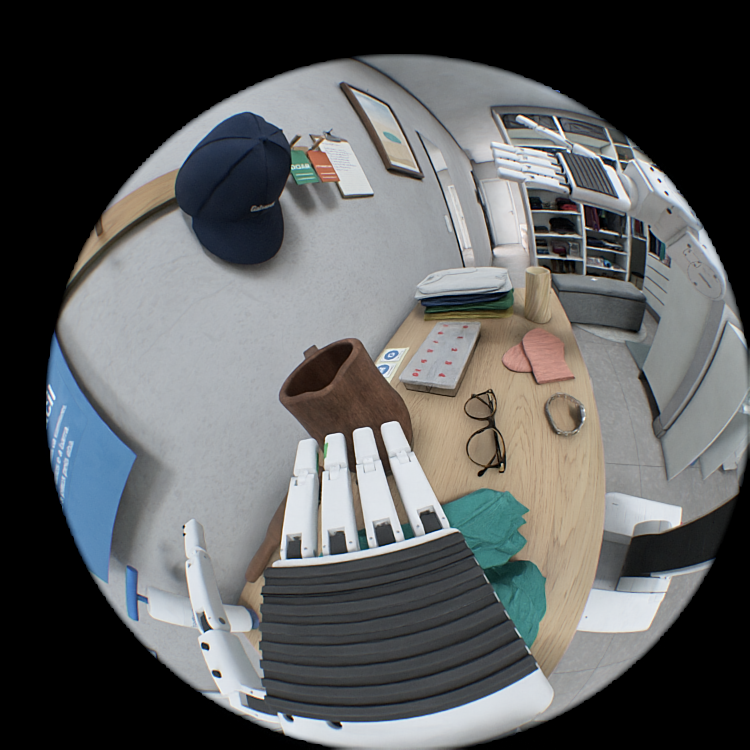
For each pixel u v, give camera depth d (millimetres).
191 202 76
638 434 716
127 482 89
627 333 1156
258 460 280
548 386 282
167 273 114
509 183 2902
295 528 75
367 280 460
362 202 382
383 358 491
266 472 292
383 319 538
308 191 250
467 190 1720
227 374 228
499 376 333
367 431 136
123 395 93
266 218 181
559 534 154
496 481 227
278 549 250
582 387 253
